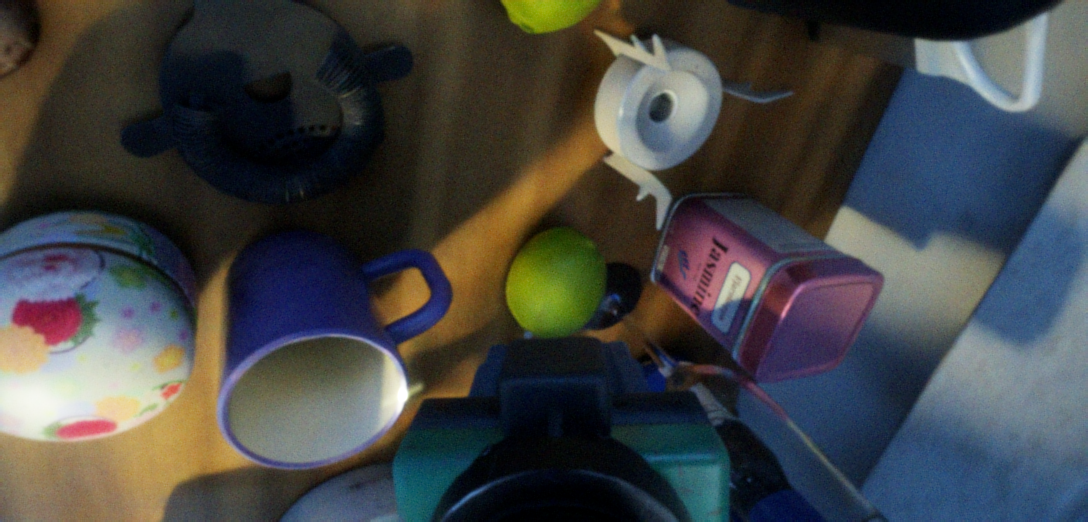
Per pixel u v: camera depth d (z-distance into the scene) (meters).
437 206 0.344
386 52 0.278
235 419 0.262
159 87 0.248
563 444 0.118
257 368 0.311
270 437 0.279
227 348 0.255
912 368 0.447
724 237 0.373
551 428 0.124
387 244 0.344
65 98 0.250
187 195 0.288
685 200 0.409
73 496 0.348
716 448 0.135
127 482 0.358
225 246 0.308
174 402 0.342
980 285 0.402
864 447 0.485
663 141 0.333
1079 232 0.314
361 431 0.291
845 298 0.348
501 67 0.316
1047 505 0.333
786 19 0.372
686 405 0.157
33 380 0.221
